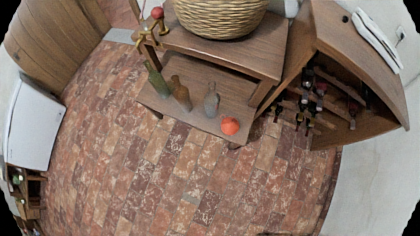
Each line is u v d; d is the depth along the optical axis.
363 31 0.274
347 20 0.293
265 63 0.508
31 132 0.684
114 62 1.393
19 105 0.471
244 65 0.503
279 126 1.176
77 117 1.187
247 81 0.847
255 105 0.756
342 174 0.898
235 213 0.968
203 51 0.521
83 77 1.348
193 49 0.524
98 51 1.467
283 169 1.067
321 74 0.526
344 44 0.269
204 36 0.496
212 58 0.529
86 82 1.322
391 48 0.208
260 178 1.050
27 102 0.586
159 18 0.467
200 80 0.846
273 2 0.572
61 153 1.055
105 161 1.066
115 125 1.169
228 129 0.726
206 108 0.661
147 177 1.043
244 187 1.029
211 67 0.875
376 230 0.251
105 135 1.138
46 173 0.952
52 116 0.982
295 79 0.981
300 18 0.470
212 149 1.119
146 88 0.831
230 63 0.516
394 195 0.253
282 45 0.542
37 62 0.723
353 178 0.746
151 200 0.987
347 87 0.490
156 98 0.810
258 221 0.941
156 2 0.813
